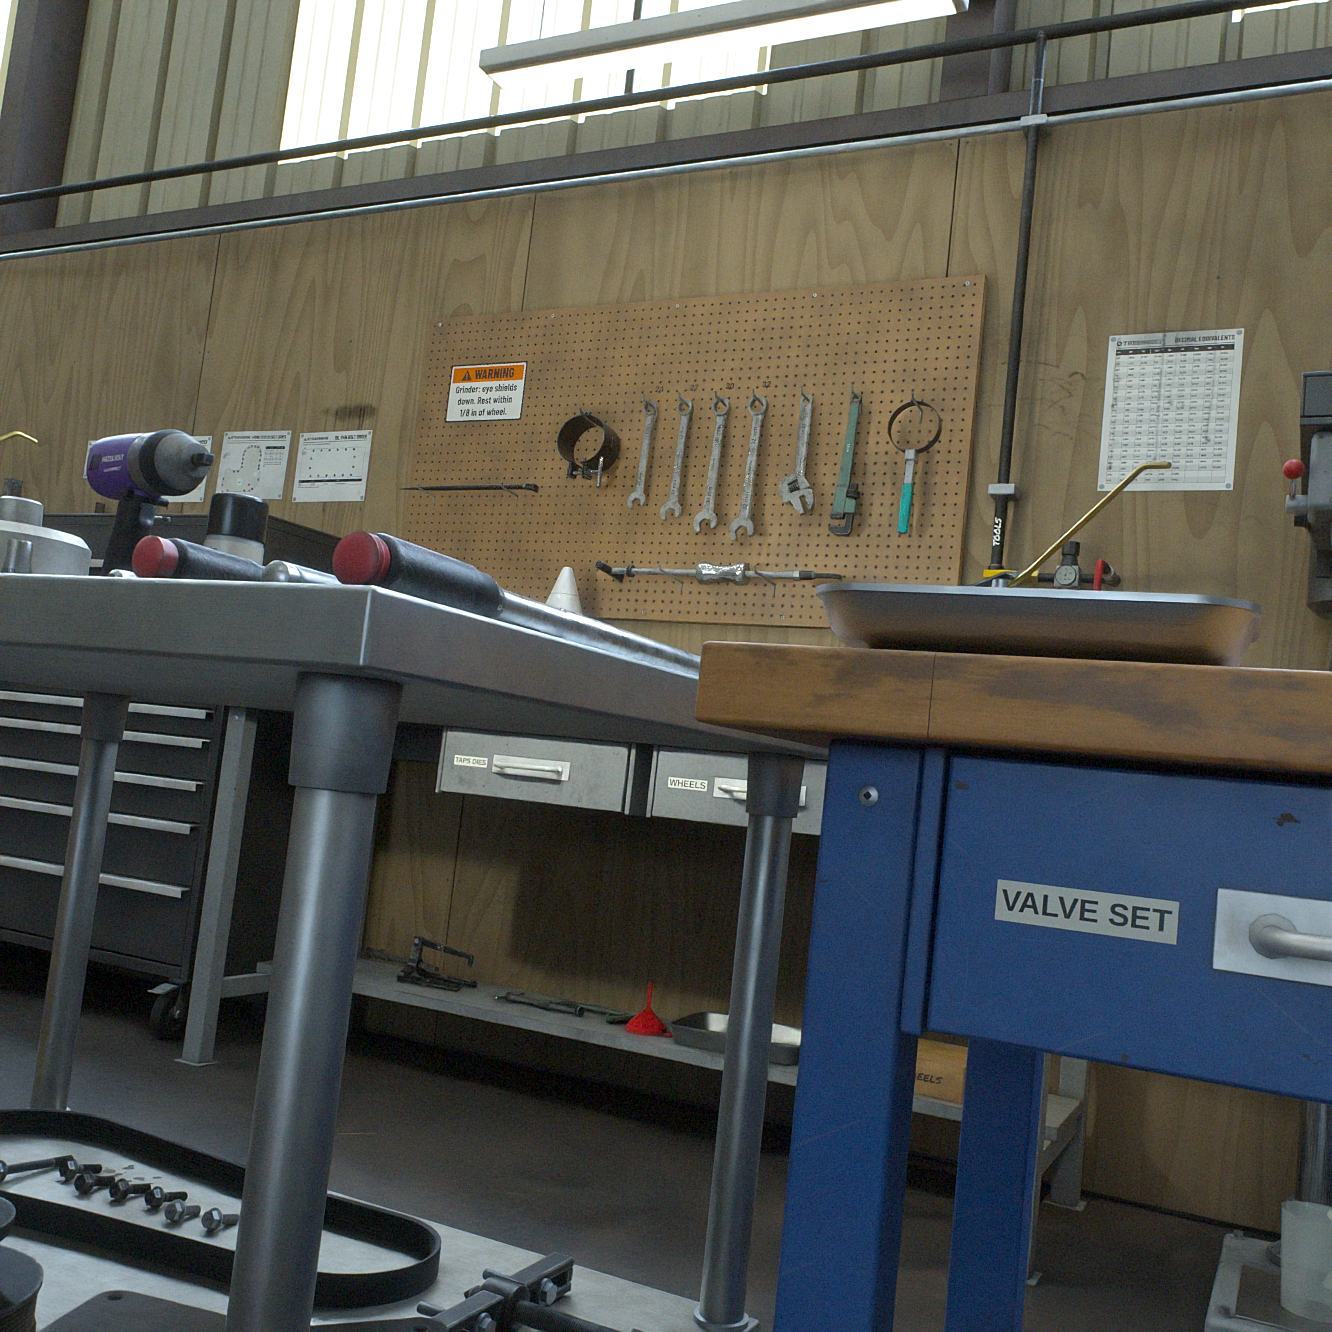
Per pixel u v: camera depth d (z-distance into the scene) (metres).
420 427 3.712
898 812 0.690
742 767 2.491
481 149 4.031
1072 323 2.954
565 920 3.338
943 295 3.071
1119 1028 0.610
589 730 1.100
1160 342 2.863
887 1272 0.682
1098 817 0.626
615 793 2.605
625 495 3.386
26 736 3.593
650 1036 2.821
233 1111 2.686
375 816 3.542
